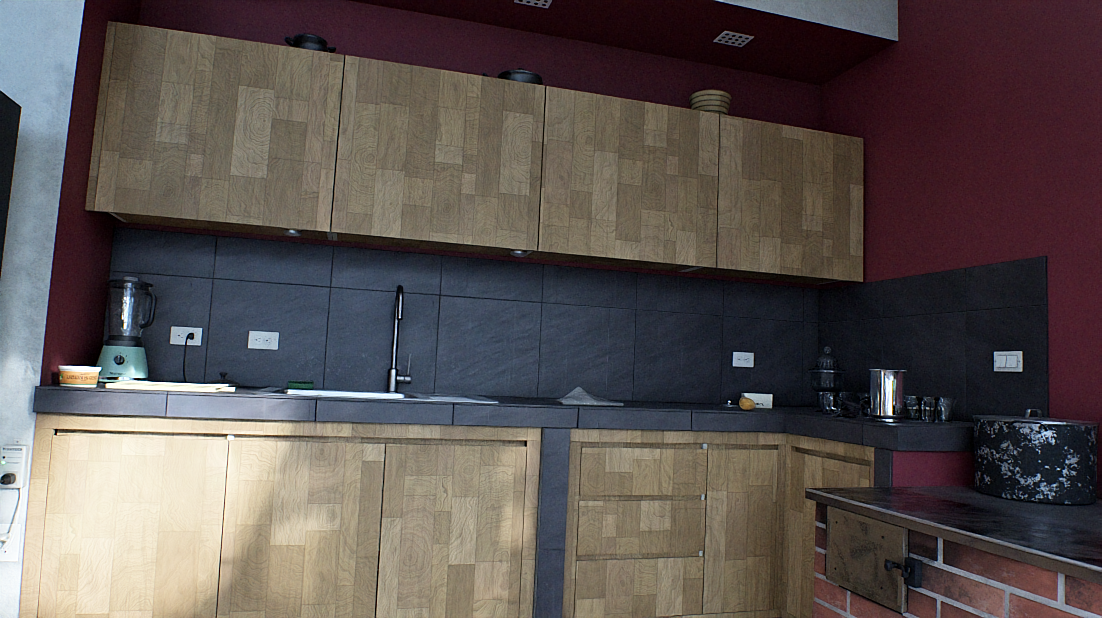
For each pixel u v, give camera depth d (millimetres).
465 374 3074
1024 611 1441
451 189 2779
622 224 2969
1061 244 2356
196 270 2805
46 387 2123
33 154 2191
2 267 2145
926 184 2962
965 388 2690
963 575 1602
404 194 2727
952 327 2771
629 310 3306
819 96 3701
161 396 2210
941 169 2888
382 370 2978
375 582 2377
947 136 2867
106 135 2451
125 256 2736
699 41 3291
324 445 2364
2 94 1955
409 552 2415
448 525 2458
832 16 3080
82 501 2153
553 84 3292
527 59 3266
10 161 2036
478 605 2466
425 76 2782
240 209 2558
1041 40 2470
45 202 2191
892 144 3172
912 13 3096
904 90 3119
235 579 2258
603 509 2617
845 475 2493
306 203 2624
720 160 3121
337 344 2935
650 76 3434
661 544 2670
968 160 2757
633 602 2623
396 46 3101
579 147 2940
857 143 3334
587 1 2981
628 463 2657
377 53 3076
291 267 2906
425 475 2449
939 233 2878
